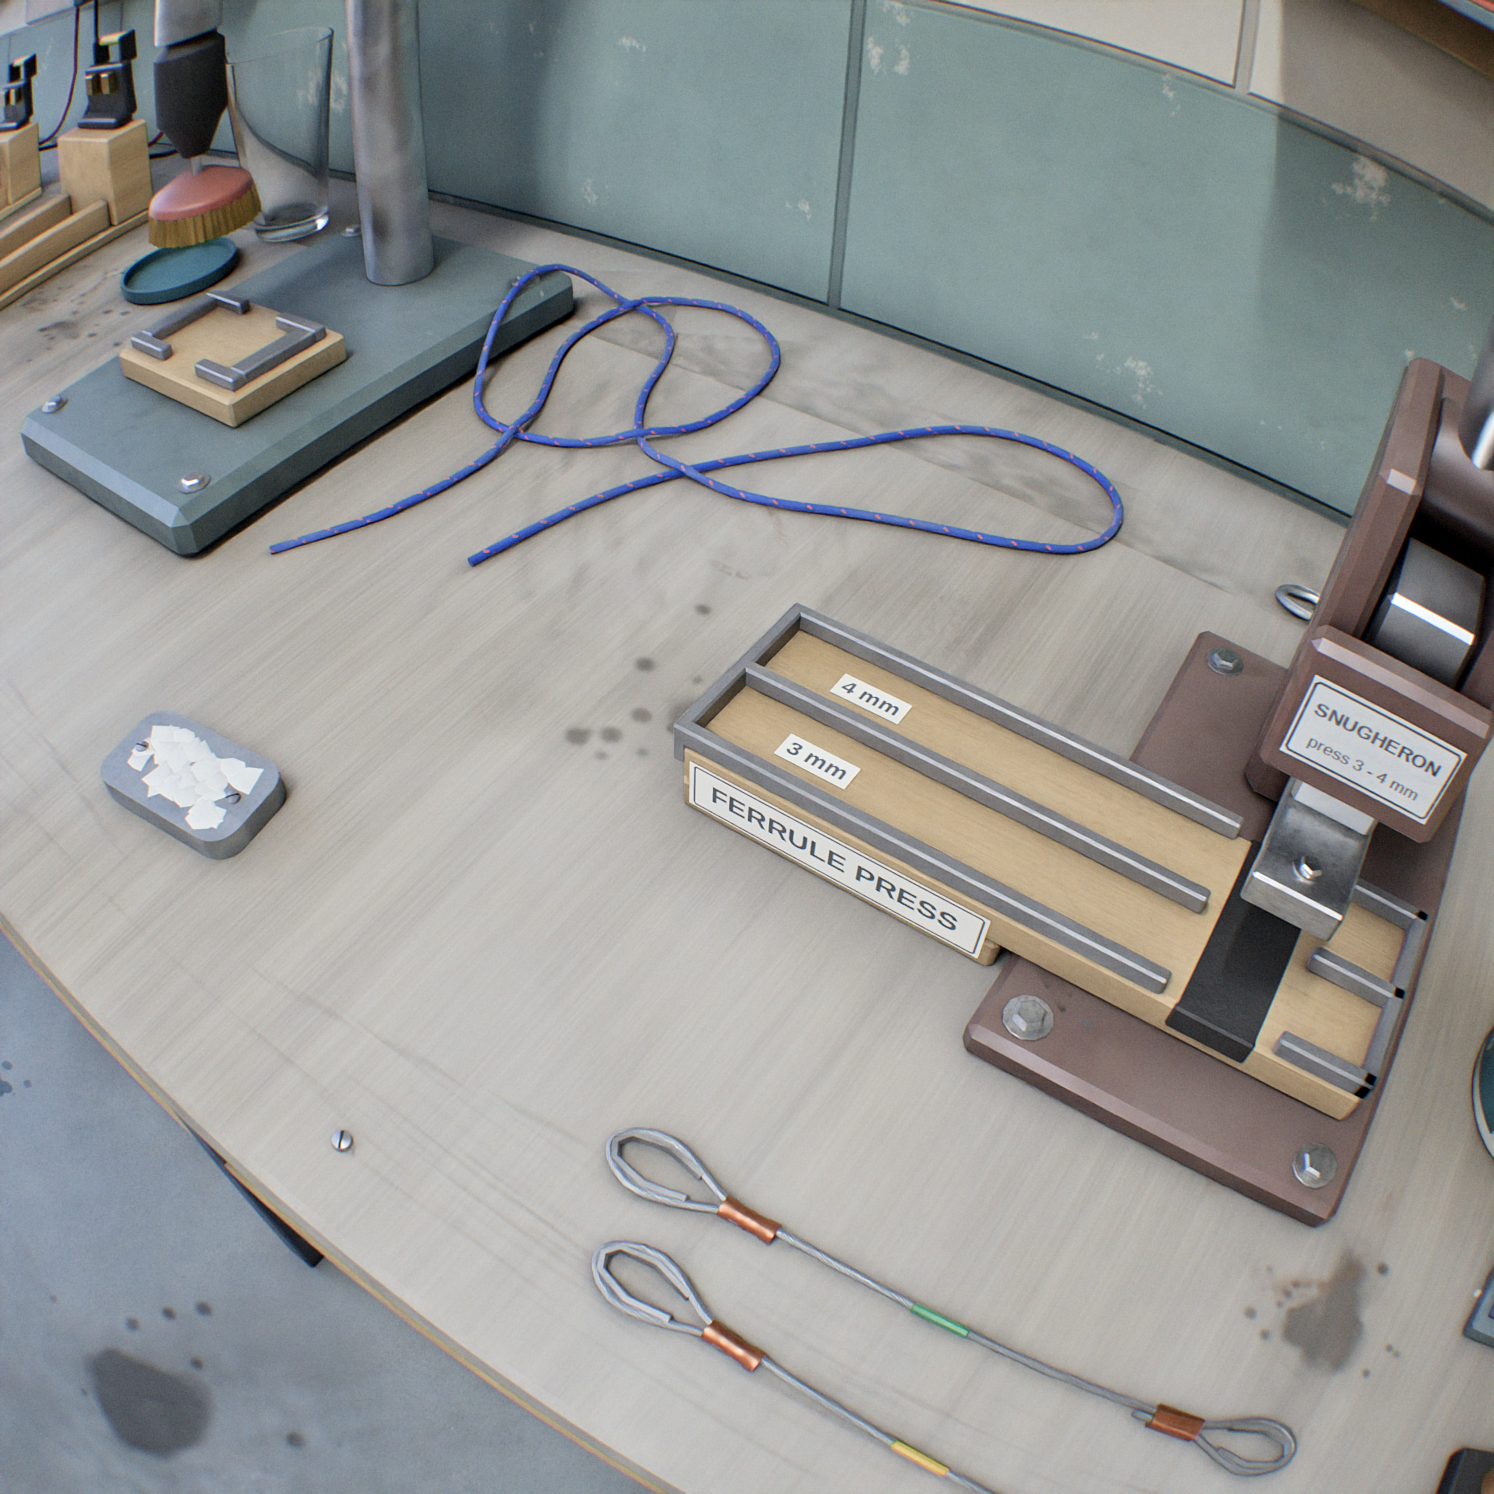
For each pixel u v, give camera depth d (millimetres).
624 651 538
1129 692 532
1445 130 446
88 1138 1238
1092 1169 377
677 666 533
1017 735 465
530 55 754
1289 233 552
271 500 601
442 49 789
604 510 607
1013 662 542
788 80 666
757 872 459
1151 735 492
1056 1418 316
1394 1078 397
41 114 1156
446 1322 335
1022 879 418
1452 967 430
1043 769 454
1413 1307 328
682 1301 345
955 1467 306
